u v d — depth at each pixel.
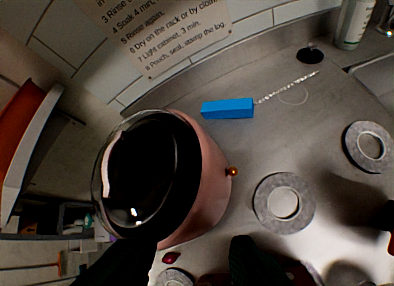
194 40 0.220
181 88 0.306
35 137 0.139
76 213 1.187
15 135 0.123
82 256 1.397
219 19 0.193
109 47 0.189
